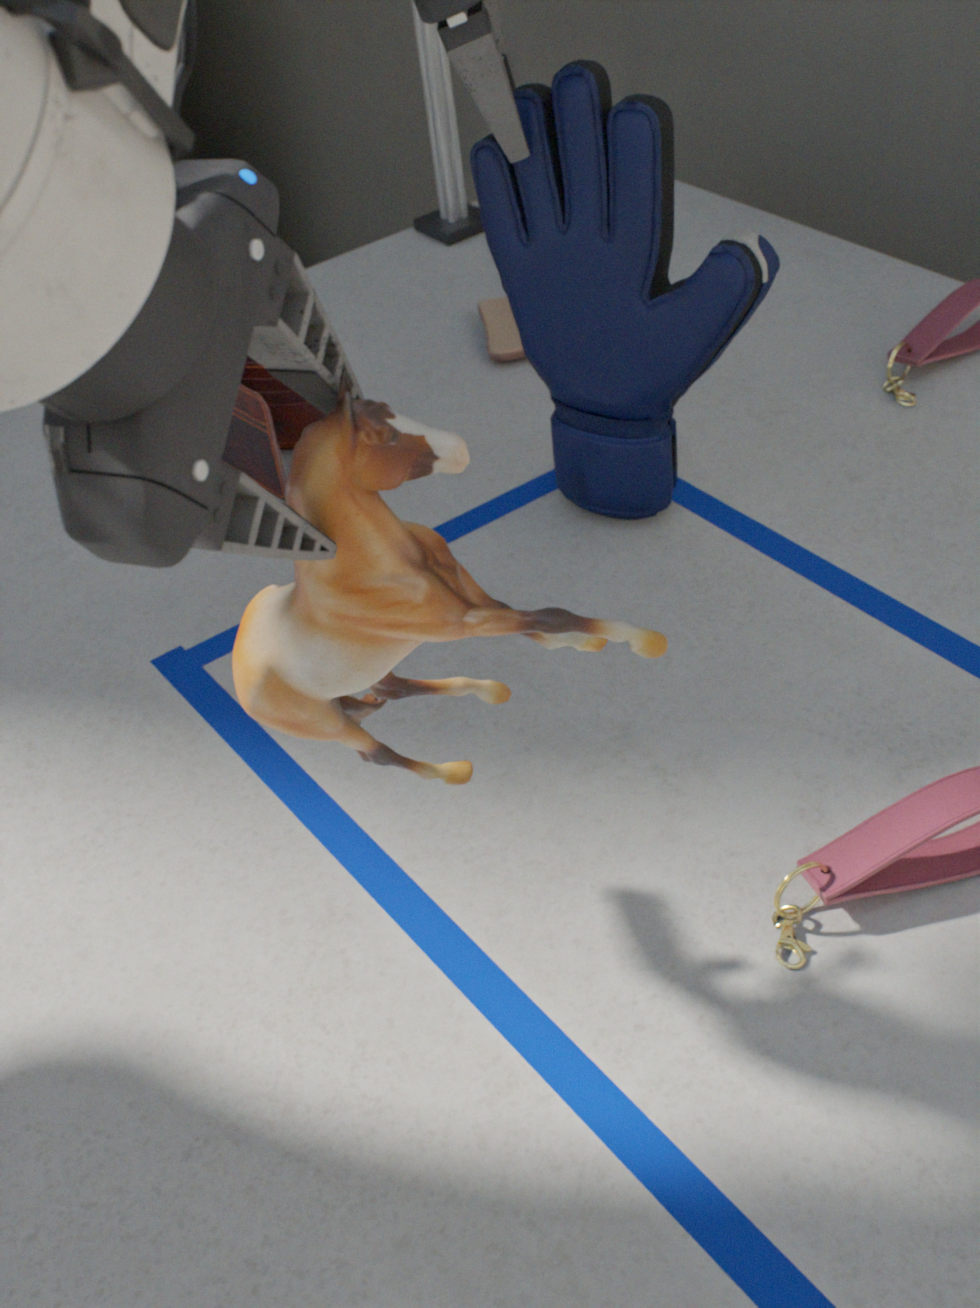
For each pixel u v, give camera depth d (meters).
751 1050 0.618
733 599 0.863
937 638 0.814
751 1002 0.637
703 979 0.650
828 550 0.890
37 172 0.273
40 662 0.895
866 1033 0.618
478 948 0.678
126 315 0.308
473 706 0.815
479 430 1.054
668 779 0.751
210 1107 0.627
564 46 1.674
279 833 0.754
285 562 0.949
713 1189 0.570
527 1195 0.578
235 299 0.379
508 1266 0.555
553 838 0.728
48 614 0.934
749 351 1.099
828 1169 0.571
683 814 0.731
